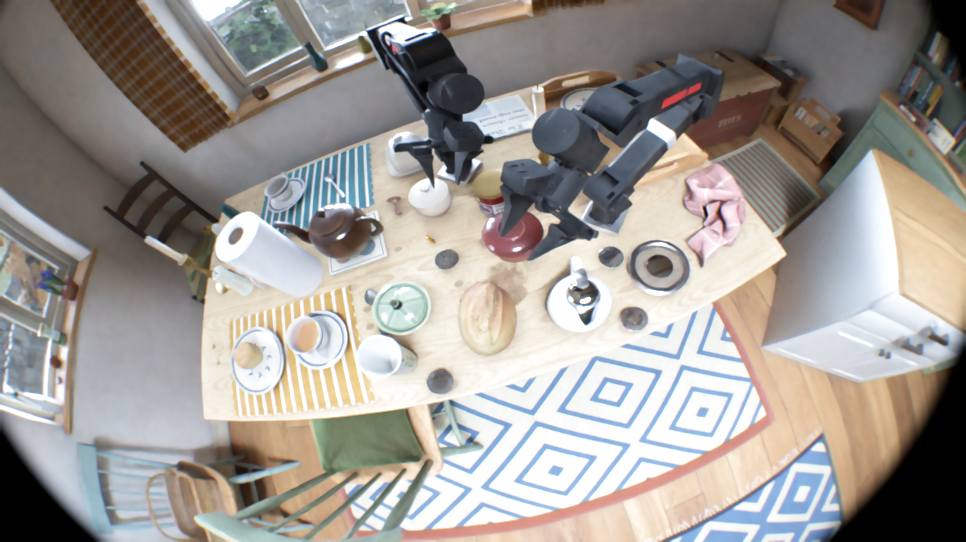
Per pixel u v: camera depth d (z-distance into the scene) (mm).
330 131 1364
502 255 559
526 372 492
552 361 493
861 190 540
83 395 480
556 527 671
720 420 764
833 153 1208
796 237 957
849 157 890
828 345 568
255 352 571
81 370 538
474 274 630
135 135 972
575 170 388
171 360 1054
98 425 461
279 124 1245
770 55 1370
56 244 695
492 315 494
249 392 531
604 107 358
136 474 457
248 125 1192
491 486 842
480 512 771
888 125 569
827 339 556
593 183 532
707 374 902
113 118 850
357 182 869
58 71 524
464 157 533
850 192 608
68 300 639
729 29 1272
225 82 1141
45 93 538
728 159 1457
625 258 574
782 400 699
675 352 1001
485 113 922
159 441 695
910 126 428
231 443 1062
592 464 819
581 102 854
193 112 943
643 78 379
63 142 730
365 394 516
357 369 551
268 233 559
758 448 616
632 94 365
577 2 991
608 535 590
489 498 808
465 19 1153
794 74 1213
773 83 1130
